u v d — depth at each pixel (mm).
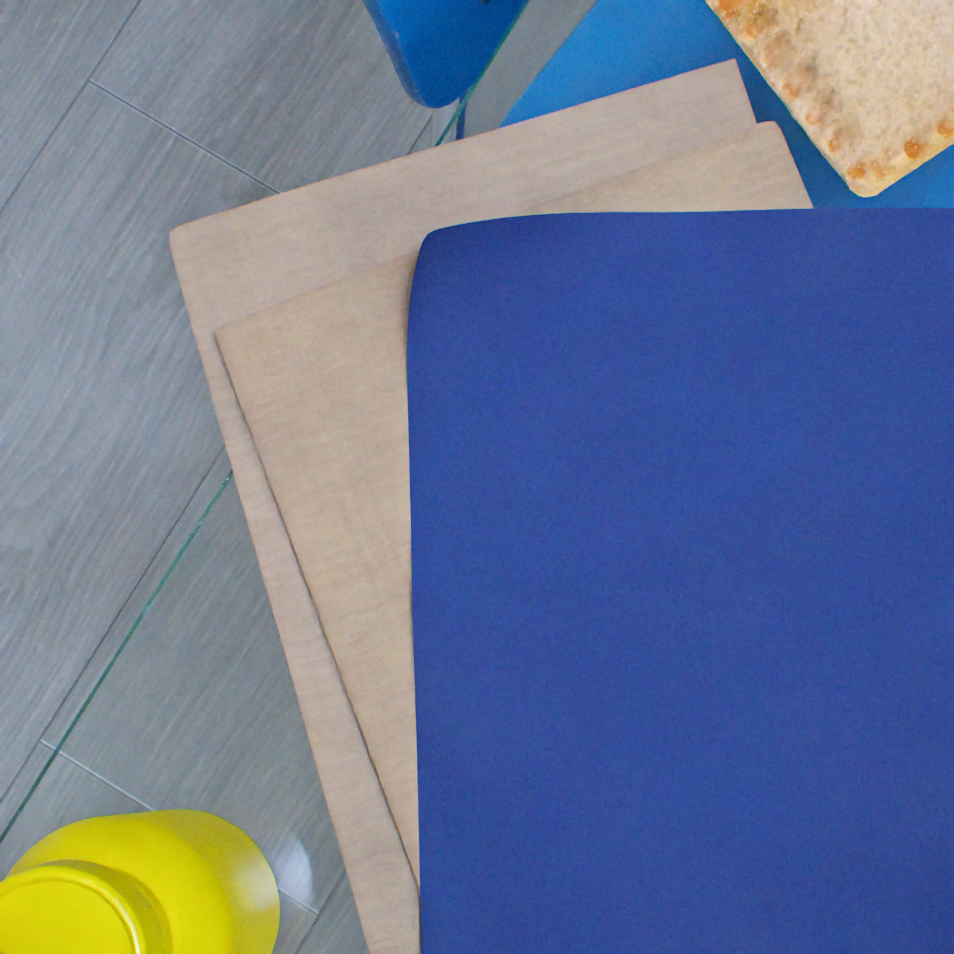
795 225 733
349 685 710
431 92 865
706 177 736
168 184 1508
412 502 719
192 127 1514
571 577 712
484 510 719
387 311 729
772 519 717
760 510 718
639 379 725
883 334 728
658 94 743
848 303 729
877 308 729
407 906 703
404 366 726
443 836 703
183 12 1526
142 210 1505
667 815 703
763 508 718
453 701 709
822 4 722
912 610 710
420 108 1515
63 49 1523
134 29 1525
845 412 723
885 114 728
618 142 741
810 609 709
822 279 730
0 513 1473
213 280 737
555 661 710
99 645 1460
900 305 730
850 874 699
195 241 740
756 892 699
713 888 700
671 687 709
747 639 710
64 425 1482
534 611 710
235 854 646
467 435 722
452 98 893
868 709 708
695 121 742
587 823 703
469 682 710
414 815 704
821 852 700
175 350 1490
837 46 723
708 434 722
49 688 1456
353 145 1511
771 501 719
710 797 704
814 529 716
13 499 1475
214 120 1514
